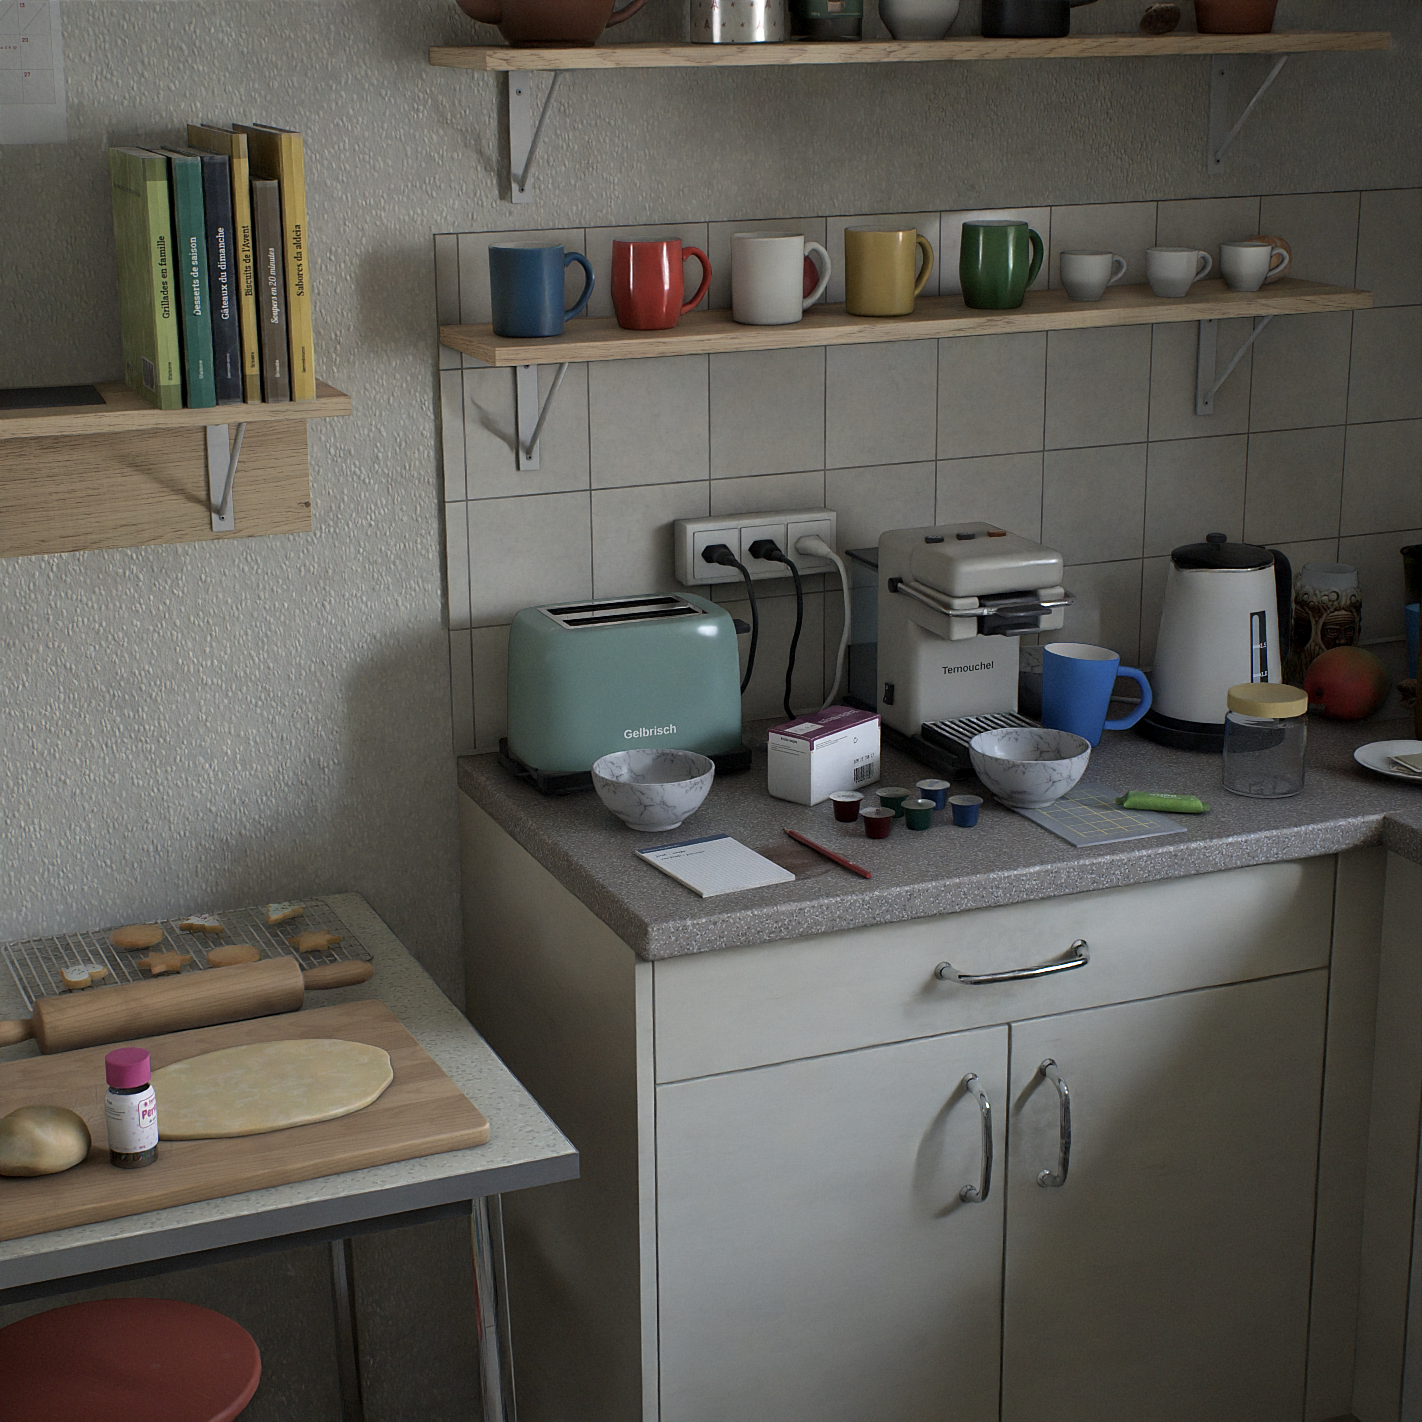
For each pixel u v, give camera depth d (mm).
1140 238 3191
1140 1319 2867
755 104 2962
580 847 2688
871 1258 2706
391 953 2800
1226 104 3184
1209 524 3336
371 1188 2258
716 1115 2589
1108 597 3305
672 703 2866
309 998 2678
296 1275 3111
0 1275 2143
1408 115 3306
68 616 2806
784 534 3059
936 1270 2742
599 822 2767
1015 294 2965
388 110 2802
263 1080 2420
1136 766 2948
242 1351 2581
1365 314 3347
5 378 2718
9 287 2696
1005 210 3109
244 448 2824
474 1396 3250
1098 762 2964
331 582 2910
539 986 2809
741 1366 2677
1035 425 3200
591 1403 2803
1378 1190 2923
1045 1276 2801
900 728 2986
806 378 3064
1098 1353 2856
